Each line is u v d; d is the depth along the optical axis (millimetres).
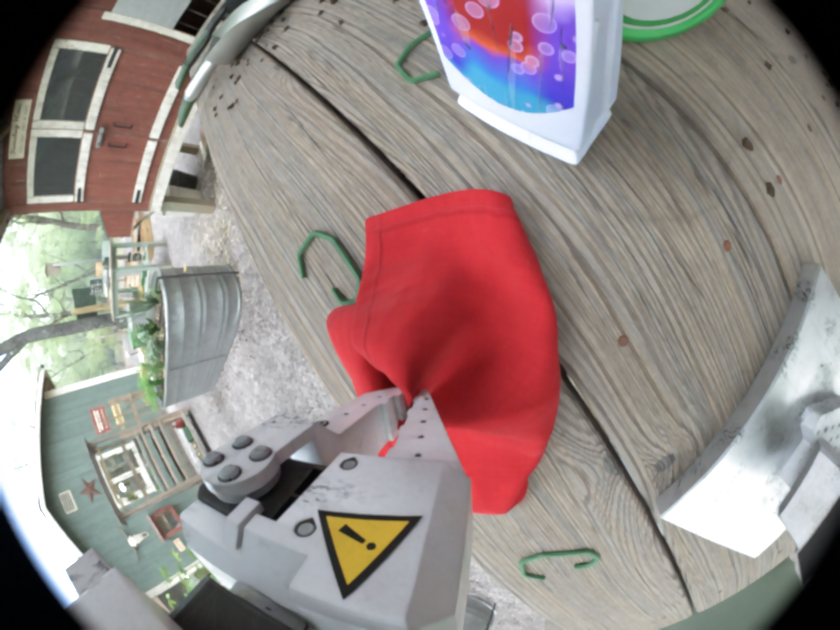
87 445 1285
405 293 132
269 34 180
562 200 113
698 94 66
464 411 123
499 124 110
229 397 2092
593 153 102
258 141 194
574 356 122
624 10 54
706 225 83
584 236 112
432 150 135
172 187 1592
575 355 121
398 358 111
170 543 2378
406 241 147
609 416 117
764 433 61
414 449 71
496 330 133
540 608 147
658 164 89
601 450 120
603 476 120
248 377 1846
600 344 116
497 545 155
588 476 124
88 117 415
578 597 131
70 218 5303
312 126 166
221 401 2210
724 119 62
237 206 215
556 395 115
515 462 132
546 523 137
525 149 116
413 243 145
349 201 161
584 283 115
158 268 1202
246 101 201
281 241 191
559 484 132
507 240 114
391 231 150
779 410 56
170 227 2424
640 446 110
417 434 79
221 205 1747
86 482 1637
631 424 112
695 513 80
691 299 93
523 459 128
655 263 99
